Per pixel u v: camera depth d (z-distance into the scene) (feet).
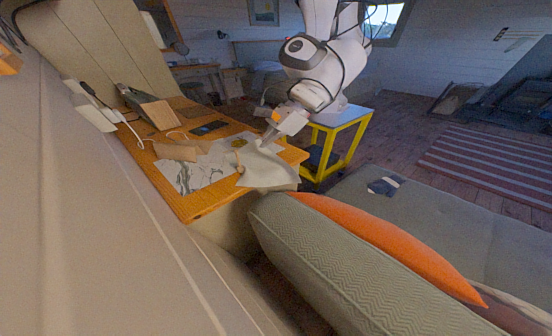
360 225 1.248
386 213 2.458
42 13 2.126
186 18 7.189
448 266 1.006
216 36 8.272
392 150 6.028
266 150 1.482
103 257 0.318
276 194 1.260
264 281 2.847
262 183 1.523
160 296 0.367
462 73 9.527
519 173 5.023
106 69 2.763
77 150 0.639
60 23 2.248
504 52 8.112
